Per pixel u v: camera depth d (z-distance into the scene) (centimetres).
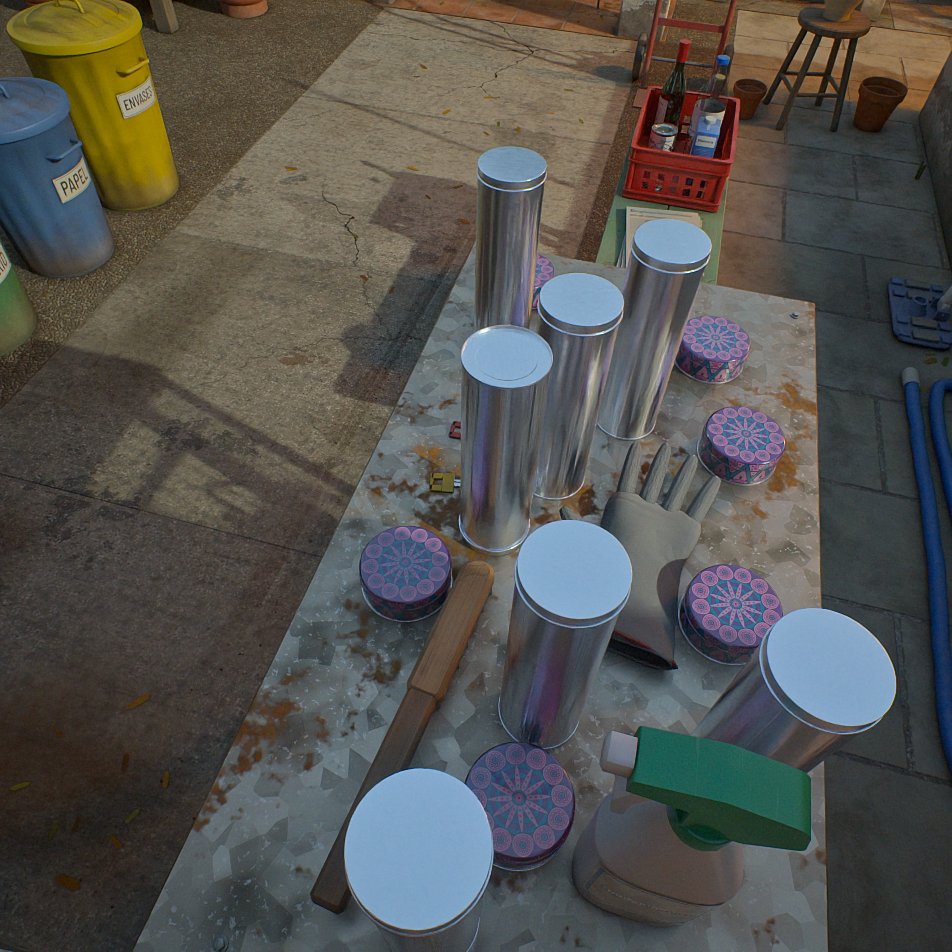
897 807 149.9
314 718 57.1
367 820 32.3
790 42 394.0
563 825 49.6
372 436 209.7
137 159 264.0
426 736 56.5
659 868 38.8
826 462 207.8
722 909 49.7
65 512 190.6
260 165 301.0
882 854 144.4
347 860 31.3
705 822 33.5
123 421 211.0
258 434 209.1
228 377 223.3
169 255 261.1
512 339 53.1
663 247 60.2
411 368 227.8
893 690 36.7
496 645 61.4
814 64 376.5
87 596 175.5
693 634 60.7
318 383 222.6
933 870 142.8
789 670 37.2
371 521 68.9
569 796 50.7
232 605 175.0
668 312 62.8
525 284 75.9
